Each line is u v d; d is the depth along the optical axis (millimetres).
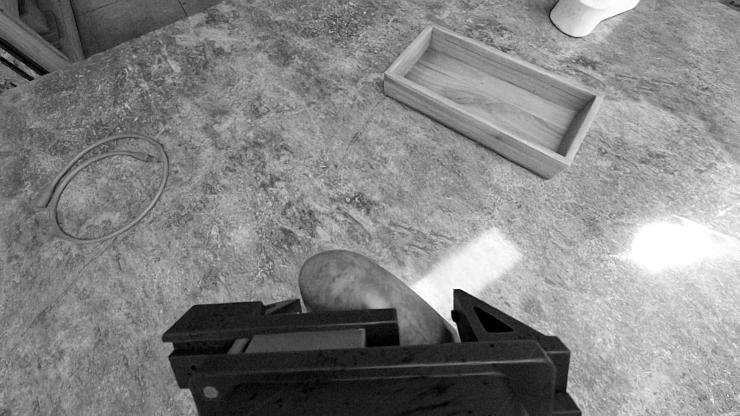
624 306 324
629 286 333
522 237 362
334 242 370
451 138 430
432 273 348
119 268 368
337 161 422
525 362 69
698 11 525
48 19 1740
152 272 364
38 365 324
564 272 342
